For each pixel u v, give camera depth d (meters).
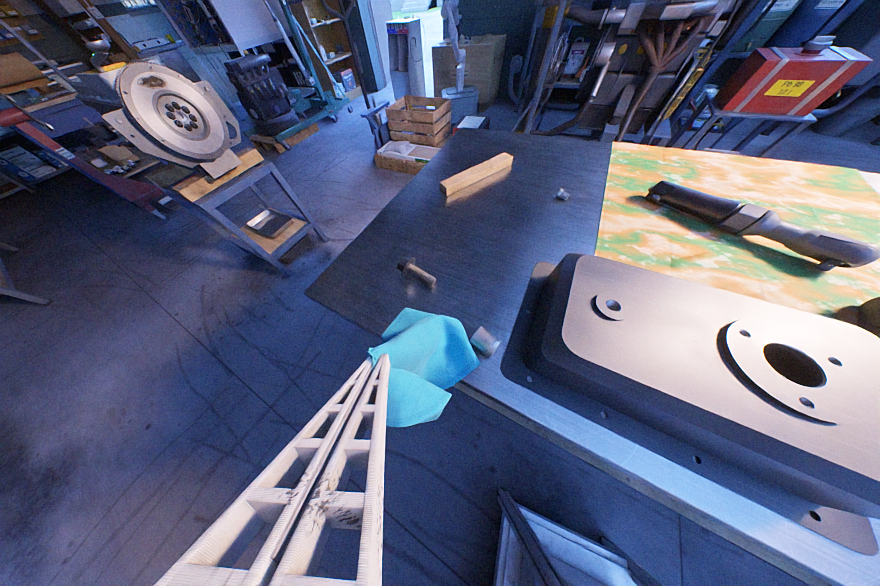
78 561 0.775
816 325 0.170
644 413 0.179
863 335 0.162
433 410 0.155
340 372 1.084
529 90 1.284
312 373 1.094
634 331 0.181
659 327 0.181
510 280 0.304
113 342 1.317
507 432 0.881
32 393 1.173
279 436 0.949
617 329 0.184
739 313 0.181
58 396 1.149
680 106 1.344
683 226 0.327
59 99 1.710
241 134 3.231
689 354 0.167
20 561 0.787
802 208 0.324
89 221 2.201
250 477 0.875
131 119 0.700
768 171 0.378
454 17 2.285
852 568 0.144
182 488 0.874
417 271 0.300
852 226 0.297
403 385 0.132
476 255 0.336
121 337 1.333
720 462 0.178
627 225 0.339
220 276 1.555
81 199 2.519
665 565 0.653
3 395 1.182
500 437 0.874
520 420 0.737
